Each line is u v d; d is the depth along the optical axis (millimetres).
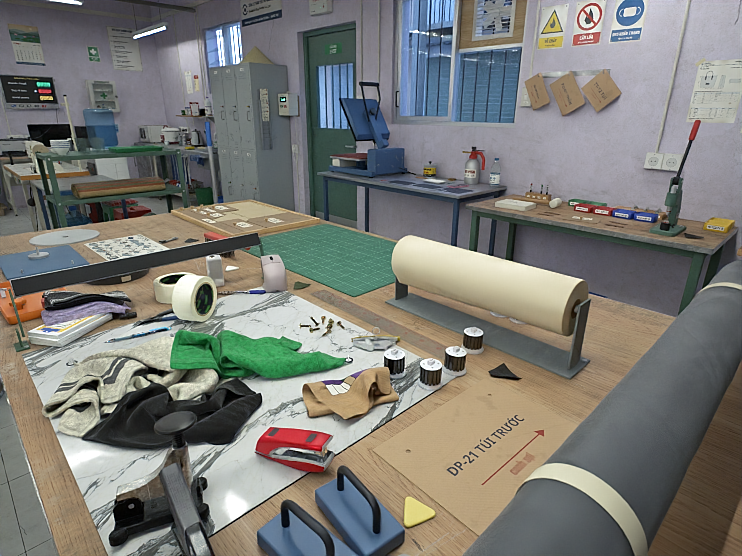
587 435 432
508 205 2703
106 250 1665
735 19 2159
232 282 1371
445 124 3526
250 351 901
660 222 2405
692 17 2272
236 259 1582
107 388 792
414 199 3900
